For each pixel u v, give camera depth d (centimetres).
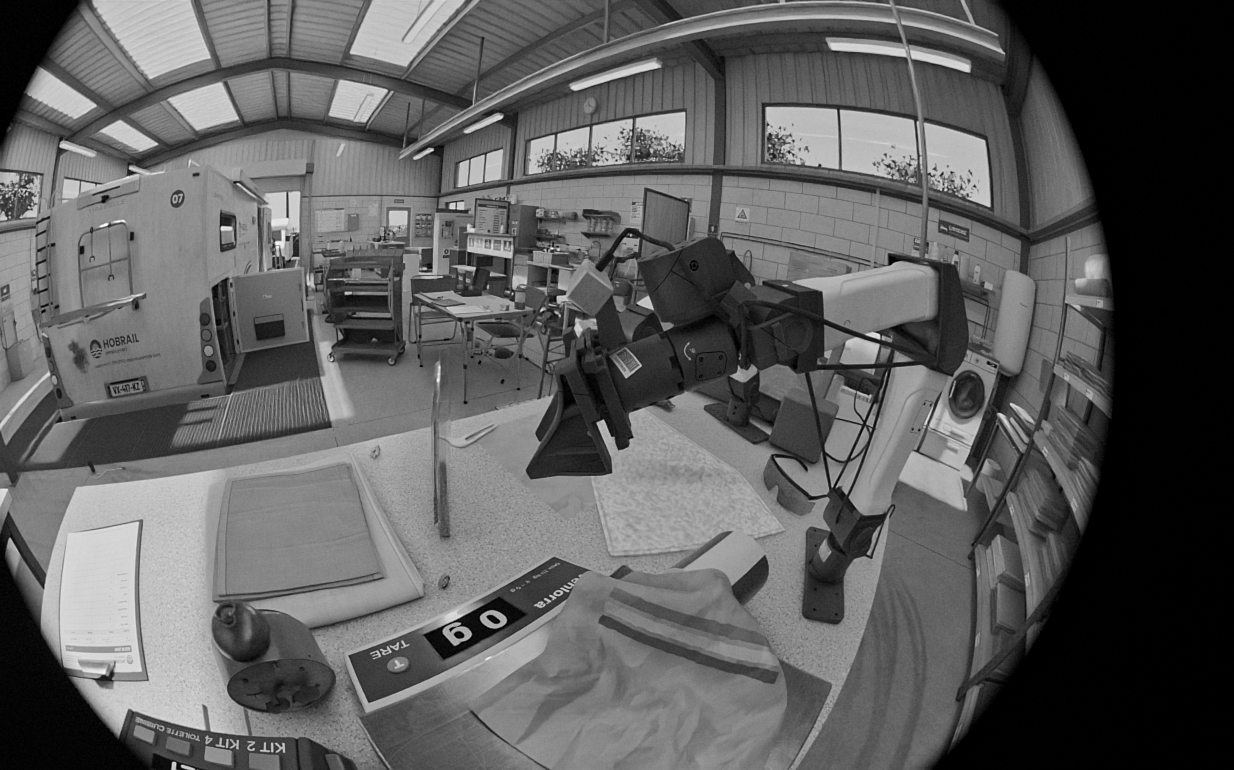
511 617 28.5
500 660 21.4
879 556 34.5
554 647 19.8
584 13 342.9
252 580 26.9
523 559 43.1
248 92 504.7
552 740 14.4
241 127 682.3
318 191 917.9
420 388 292.3
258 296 317.6
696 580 27.2
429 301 291.1
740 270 61.2
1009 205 98.9
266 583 27.5
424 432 71.3
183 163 594.2
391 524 46.0
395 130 956.1
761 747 10.2
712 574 24.7
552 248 448.3
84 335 124.9
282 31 335.2
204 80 319.1
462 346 404.2
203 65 298.8
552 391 308.7
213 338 223.0
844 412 88.8
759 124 348.4
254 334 324.1
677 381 27.5
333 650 24.8
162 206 162.0
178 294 194.1
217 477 44.3
